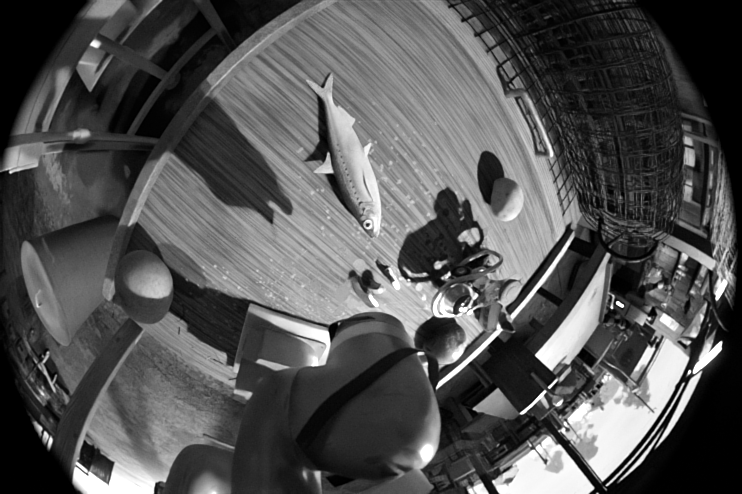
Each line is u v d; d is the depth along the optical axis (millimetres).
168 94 664
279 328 348
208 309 322
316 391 102
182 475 81
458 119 307
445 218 364
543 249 466
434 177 334
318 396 98
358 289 364
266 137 260
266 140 261
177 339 325
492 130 325
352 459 75
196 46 457
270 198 290
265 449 75
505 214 332
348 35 225
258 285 330
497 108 312
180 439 1574
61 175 464
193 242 280
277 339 329
